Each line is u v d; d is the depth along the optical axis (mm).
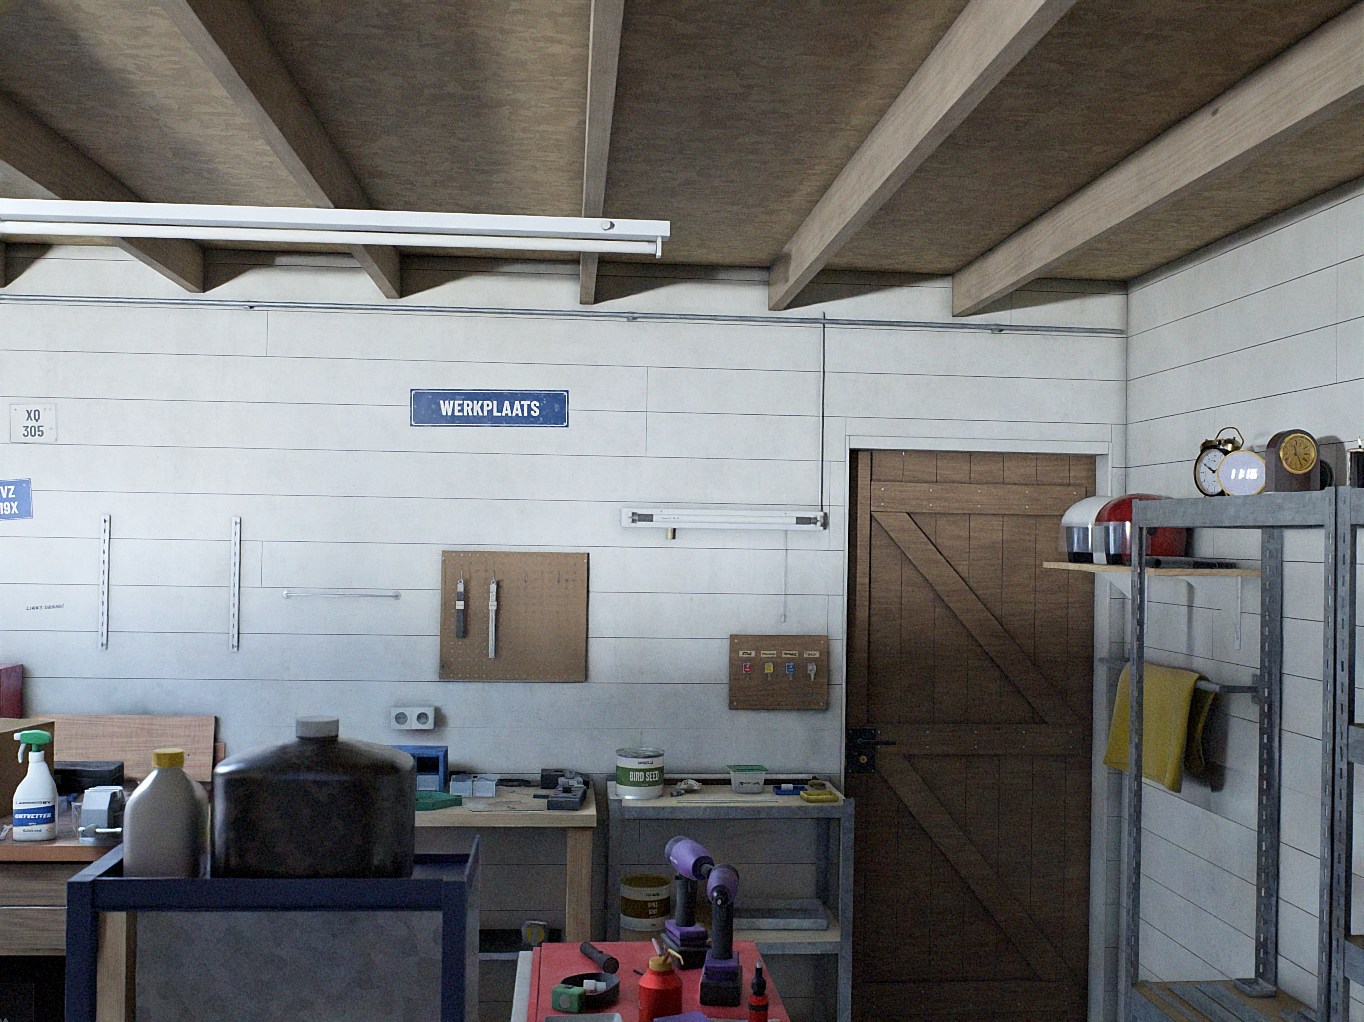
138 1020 1584
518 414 4127
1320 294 3183
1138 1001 3236
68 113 2724
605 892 4118
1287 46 2243
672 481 4169
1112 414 4302
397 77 2488
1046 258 3406
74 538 4003
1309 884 3179
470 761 4099
